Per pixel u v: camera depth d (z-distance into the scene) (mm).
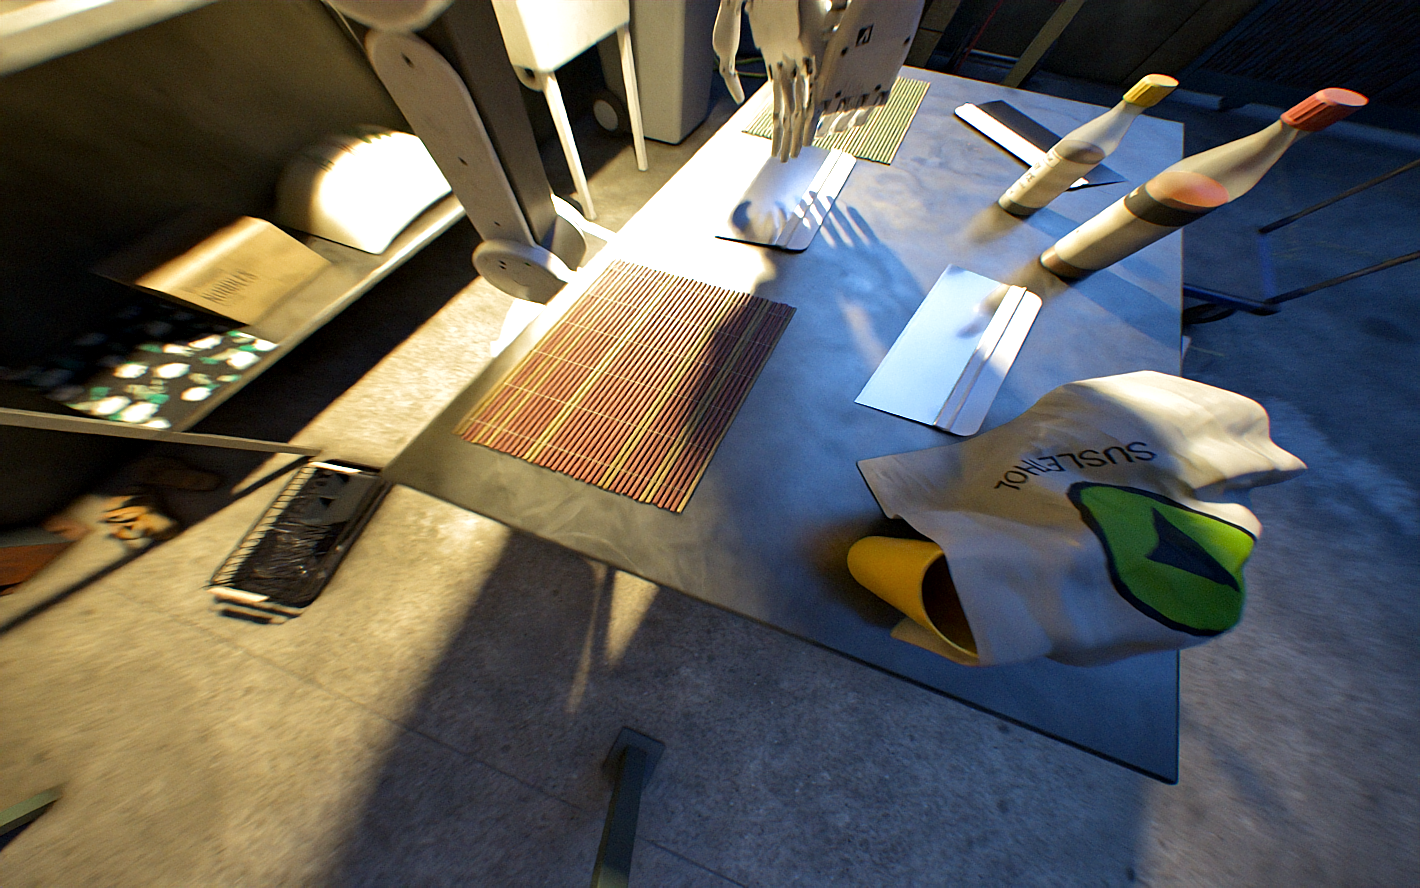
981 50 2063
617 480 294
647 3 1160
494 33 338
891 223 437
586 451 303
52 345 773
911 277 402
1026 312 379
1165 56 1851
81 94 674
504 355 343
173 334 793
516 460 301
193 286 705
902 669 249
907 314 379
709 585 267
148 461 941
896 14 267
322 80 930
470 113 348
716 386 334
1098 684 249
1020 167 493
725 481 299
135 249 717
